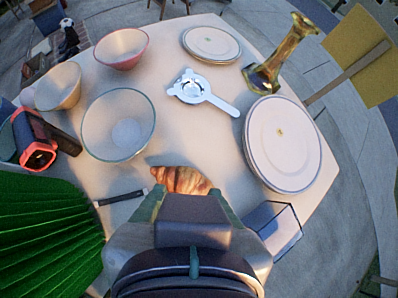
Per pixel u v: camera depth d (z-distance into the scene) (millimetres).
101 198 229
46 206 120
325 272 888
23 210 83
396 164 1793
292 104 328
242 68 372
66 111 259
